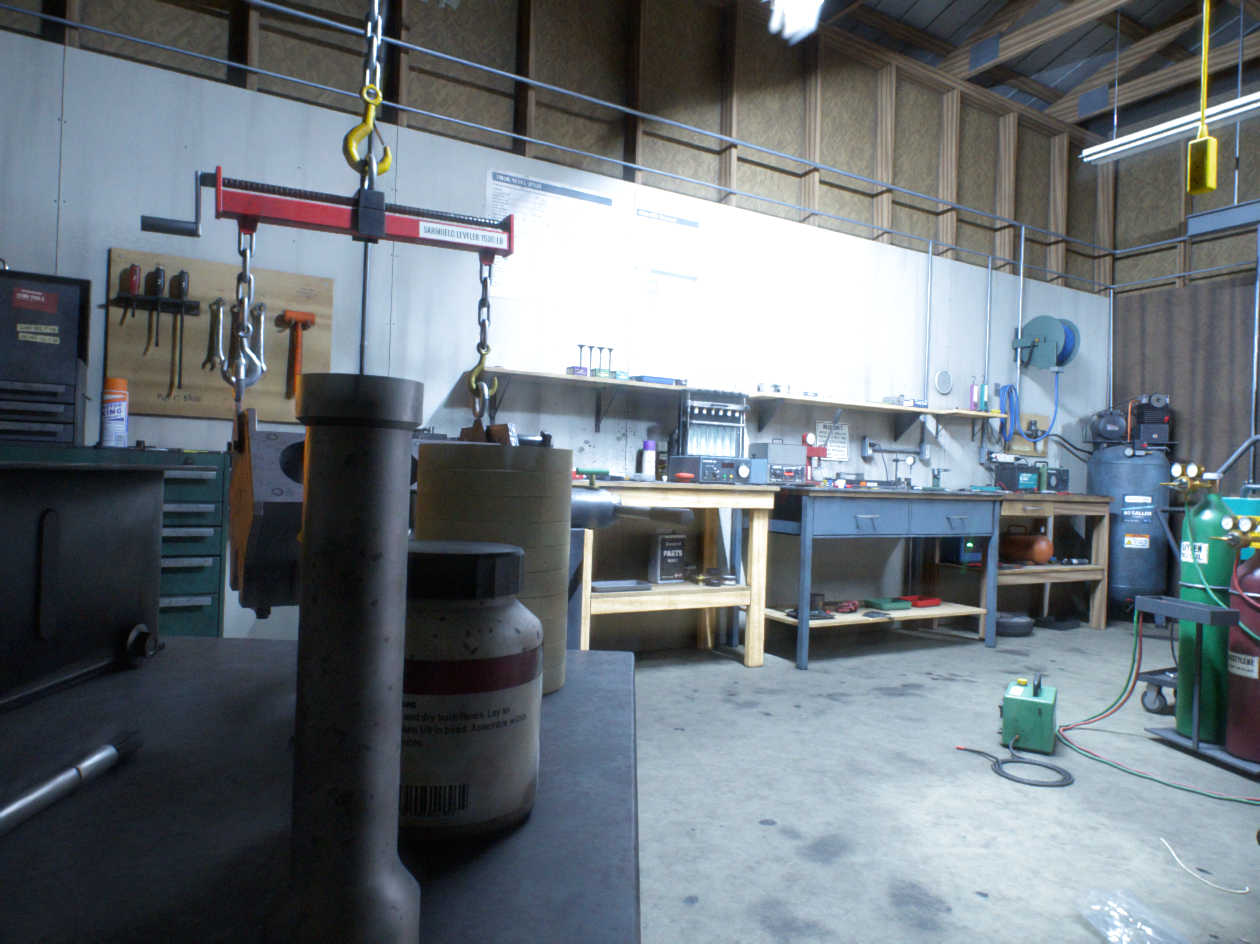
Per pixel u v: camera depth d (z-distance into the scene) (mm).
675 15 4498
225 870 258
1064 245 6089
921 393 5341
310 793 191
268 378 3368
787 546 4793
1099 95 5910
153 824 289
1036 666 4306
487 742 283
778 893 1845
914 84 5436
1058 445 6086
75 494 452
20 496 409
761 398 4550
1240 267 5757
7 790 314
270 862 265
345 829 191
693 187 4574
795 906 1791
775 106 4857
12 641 407
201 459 2826
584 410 4117
